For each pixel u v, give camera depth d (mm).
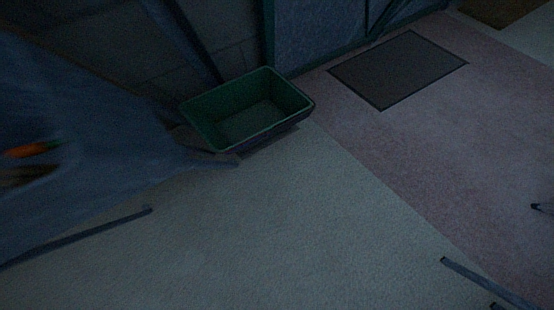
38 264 628
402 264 607
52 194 156
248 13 453
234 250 632
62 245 393
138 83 478
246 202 688
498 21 958
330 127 795
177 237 650
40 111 295
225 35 480
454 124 788
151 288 597
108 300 588
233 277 603
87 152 148
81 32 315
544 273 590
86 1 282
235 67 629
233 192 703
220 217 671
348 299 576
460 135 769
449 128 781
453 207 667
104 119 205
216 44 492
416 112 813
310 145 766
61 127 146
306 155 751
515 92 840
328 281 594
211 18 415
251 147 668
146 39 383
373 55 938
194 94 651
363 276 597
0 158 336
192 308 576
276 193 698
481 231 637
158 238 650
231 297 584
